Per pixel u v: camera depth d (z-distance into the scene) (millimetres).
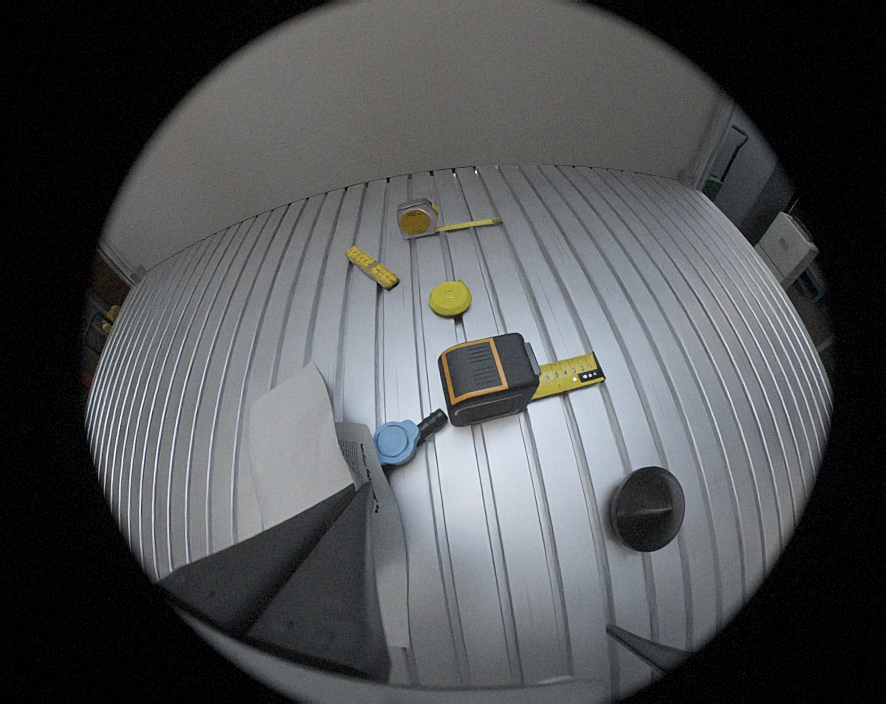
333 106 334
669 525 156
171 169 299
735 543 164
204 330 331
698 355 272
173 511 203
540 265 345
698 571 161
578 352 282
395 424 217
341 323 317
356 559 68
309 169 431
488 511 226
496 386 193
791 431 207
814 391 222
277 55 216
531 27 240
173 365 304
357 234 416
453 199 429
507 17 225
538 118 403
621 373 268
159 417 263
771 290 325
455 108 380
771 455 199
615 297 316
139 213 330
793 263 877
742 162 917
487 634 162
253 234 441
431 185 460
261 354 302
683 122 361
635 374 271
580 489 218
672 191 469
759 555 146
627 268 341
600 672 128
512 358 202
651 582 169
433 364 284
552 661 143
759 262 363
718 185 931
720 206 1260
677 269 349
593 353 269
